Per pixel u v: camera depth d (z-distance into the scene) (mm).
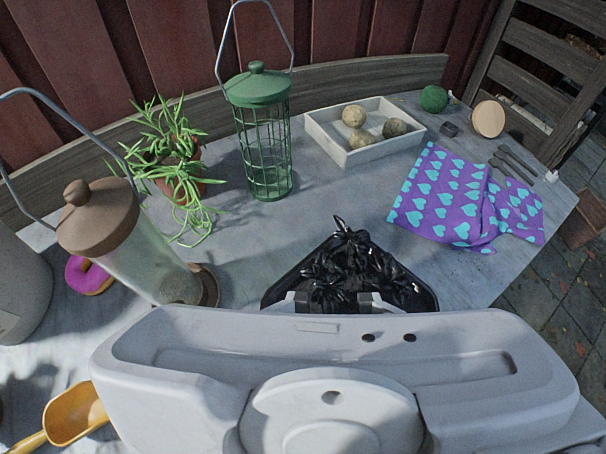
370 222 429
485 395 64
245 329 110
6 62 214
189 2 318
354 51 557
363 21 515
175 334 102
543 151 710
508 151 571
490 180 507
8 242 242
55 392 237
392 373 84
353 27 501
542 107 660
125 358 75
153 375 63
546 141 686
